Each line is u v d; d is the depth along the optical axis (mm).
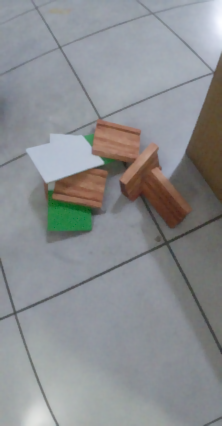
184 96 466
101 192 394
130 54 526
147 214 396
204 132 329
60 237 402
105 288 365
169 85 480
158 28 550
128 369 323
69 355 339
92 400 313
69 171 359
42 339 351
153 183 354
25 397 323
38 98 515
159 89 480
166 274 361
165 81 485
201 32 529
